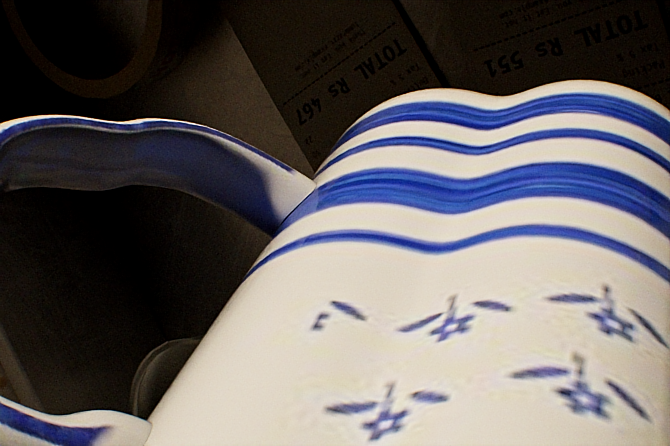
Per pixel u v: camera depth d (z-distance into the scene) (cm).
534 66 41.7
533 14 41.1
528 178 12.8
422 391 9.5
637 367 9.9
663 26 38.8
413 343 10.4
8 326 51.1
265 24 47.8
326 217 12.8
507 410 9.0
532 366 9.5
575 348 9.8
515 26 41.6
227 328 11.2
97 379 53.6
